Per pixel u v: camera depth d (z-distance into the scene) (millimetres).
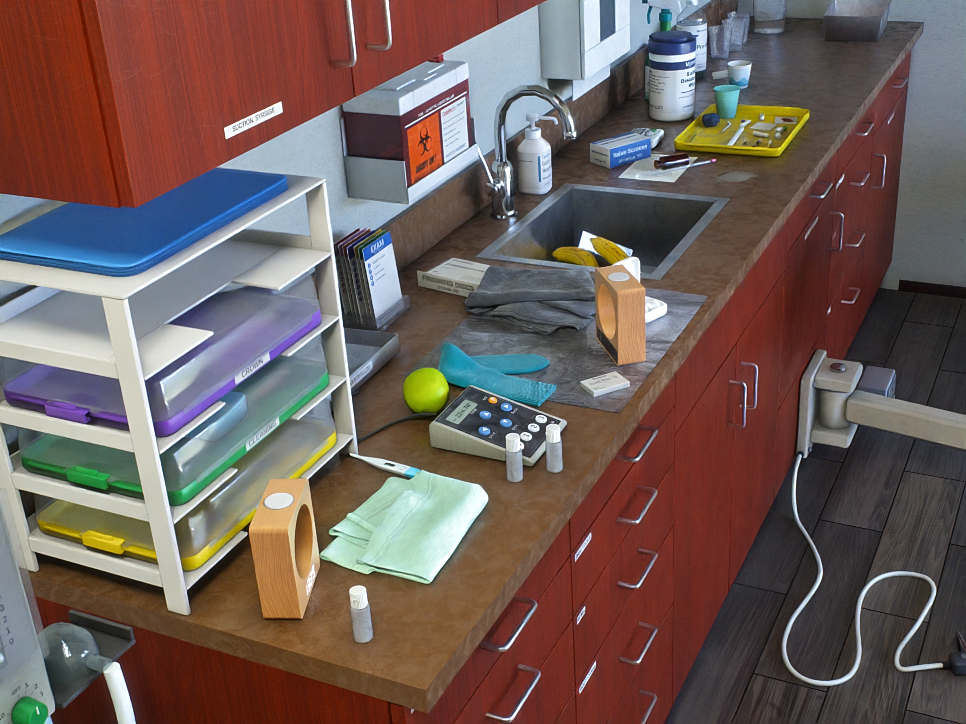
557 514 1596
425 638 1391
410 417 1823
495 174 2522
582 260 2573
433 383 1812
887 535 3038
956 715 2488
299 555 1484
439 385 1816
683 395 2159
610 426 1784
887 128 3750
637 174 2762
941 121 4001
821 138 2912
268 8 1346
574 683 1855
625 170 2792
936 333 3987
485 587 1467
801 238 2857
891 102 3745
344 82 1501
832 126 2990
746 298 2466
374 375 1971
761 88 3328
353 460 1743
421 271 2261
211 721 1509
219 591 1492
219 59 1285
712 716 2526
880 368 3605
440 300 2216
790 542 3036
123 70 1163
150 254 1339
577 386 1895
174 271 1585
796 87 3316
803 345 3068
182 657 1479
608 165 2808
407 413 1854
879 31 3690
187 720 1530
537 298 2118
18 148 1238
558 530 1608
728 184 2668
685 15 3696
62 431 1409
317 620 1431
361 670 1350
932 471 3277
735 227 2443
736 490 2638
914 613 2773
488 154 2626
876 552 2980
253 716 1467
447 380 1917
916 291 4266
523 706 1674
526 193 2688
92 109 1174
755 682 2606
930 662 2629
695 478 2316
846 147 3194
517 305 2118
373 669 1350
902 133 4045
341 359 1683
